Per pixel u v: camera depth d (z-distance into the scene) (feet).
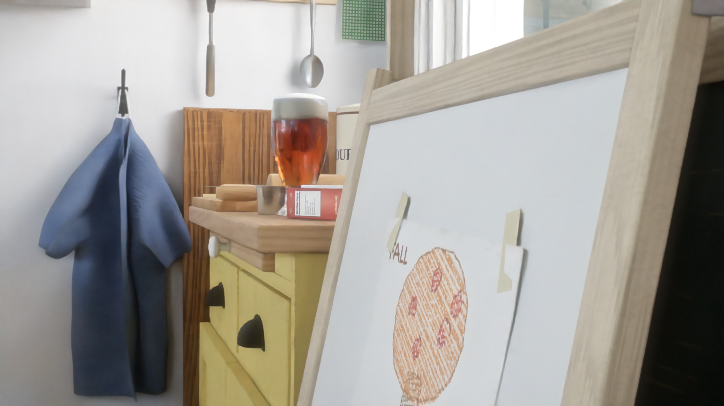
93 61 6.538
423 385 2.188
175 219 6.444
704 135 1.831
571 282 1.631
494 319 1.885
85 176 6.267
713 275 1.894
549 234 1.749
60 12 6.476
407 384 2.292
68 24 6.491
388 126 2.961
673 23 1.453
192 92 6.715
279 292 3.725
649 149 1.445
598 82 1.691
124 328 6.209
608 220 1.511
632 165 1.476
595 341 1.471
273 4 6.850
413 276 2.417
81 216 6.354
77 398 6.555
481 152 2.161
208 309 6.552
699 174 1.871
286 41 6.880
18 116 6.420
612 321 1.438
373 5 6.967
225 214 4.424
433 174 2.450
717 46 1.709
